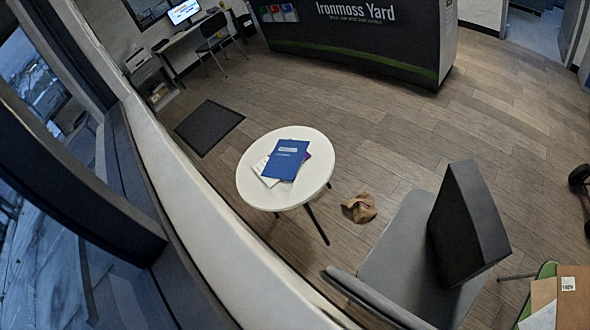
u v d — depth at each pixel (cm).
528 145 110.0
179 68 345.2
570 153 89.3
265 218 147.9
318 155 98.1
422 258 65.1
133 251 27.2
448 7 117.0
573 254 60.4
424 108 160.0
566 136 96.6
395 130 156.7
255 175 102.2
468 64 175.0
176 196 40.5
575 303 28.4
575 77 115.3
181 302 24.9
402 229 73.2
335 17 177.0
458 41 202.3
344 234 126.4
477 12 187.5
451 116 147.7
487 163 117.6
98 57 79.2
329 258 120.9
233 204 162.1
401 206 78.1
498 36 186.9
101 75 84.8
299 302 24.2
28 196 13.9
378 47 172.2
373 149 153.3
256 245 71.8
